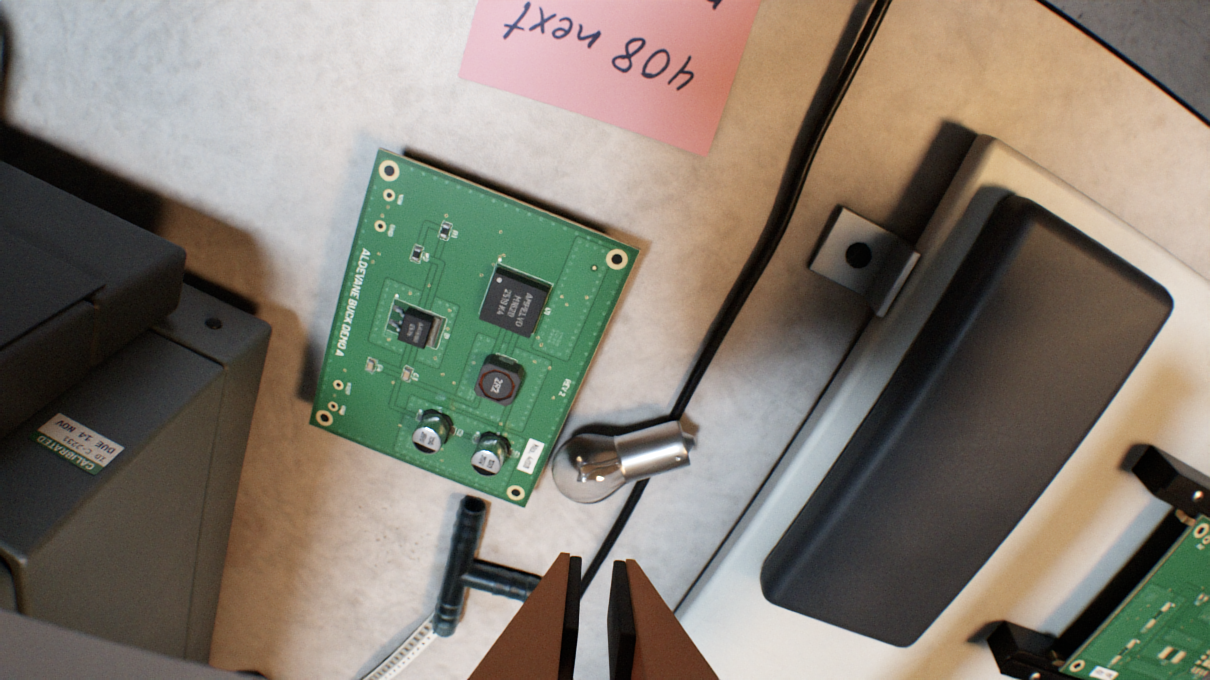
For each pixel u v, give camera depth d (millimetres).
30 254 164
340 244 235
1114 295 179
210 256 242
